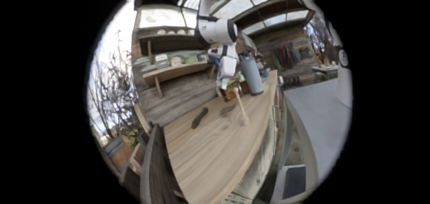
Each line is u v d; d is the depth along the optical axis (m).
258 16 1.141
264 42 2.319
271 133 0.378
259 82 0.356
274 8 0.738
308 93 0.156
